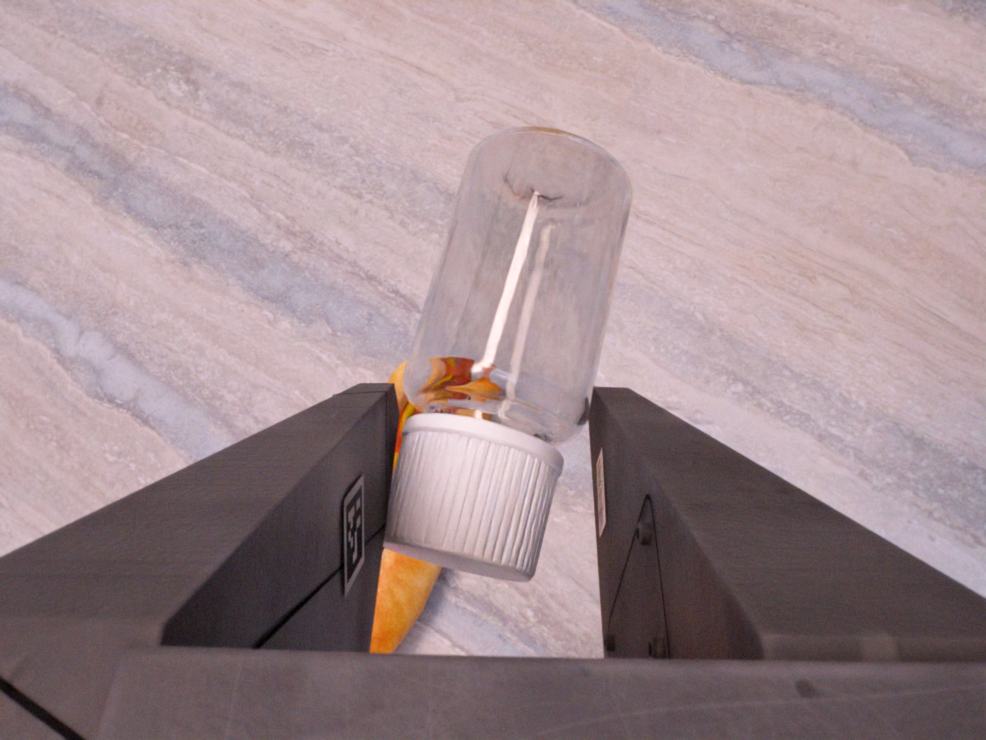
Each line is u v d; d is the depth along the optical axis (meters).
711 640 0.057
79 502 0.408
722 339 0.381
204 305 0.431
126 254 0.450
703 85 0.424
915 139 0.397
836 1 0.427
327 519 0.089
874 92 0.408
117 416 0.419
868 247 0.384
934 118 0.398
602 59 0.439
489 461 0.129
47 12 0.518
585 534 0.364
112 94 0.487
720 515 0.069
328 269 0.426
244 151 0.458
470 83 0.448
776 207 0.397
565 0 0.455
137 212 0.457
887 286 0.376
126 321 0.436
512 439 0.131
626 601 0.097
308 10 0.482
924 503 0.345
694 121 0.419
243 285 0.431
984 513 0.340
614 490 0.110
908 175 0.391
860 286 0.379
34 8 0.521
